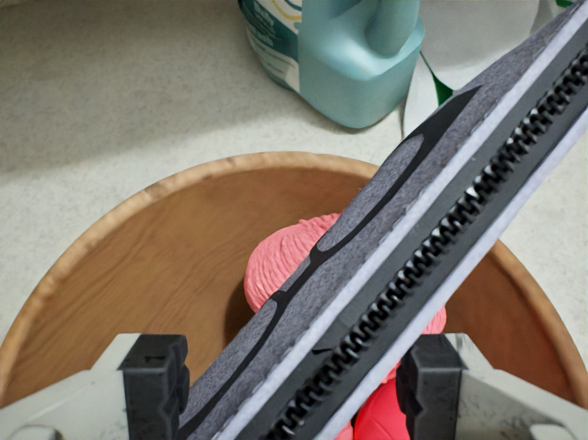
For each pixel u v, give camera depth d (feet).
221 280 0.978
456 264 0.268
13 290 1.197
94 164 1.334
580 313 1.124
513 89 0.277
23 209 1.286
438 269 0.267
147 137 1.363
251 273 0.731
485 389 0.270
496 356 0.790
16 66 1.485
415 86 1.315
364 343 0.261
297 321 0.310
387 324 0.262
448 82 1.329
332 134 1.345
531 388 0.263
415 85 1.315
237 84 1.426
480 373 0.280
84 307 0.802
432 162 0.317
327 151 1.323
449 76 1.353
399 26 1.002
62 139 1.371
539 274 1.165
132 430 0.295
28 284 1.202
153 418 0.293
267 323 0.367
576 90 0.278
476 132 0.274
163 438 0.297
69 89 1.442
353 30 1.097
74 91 1.438
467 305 0.823
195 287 0.957
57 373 0.773
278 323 0.343
